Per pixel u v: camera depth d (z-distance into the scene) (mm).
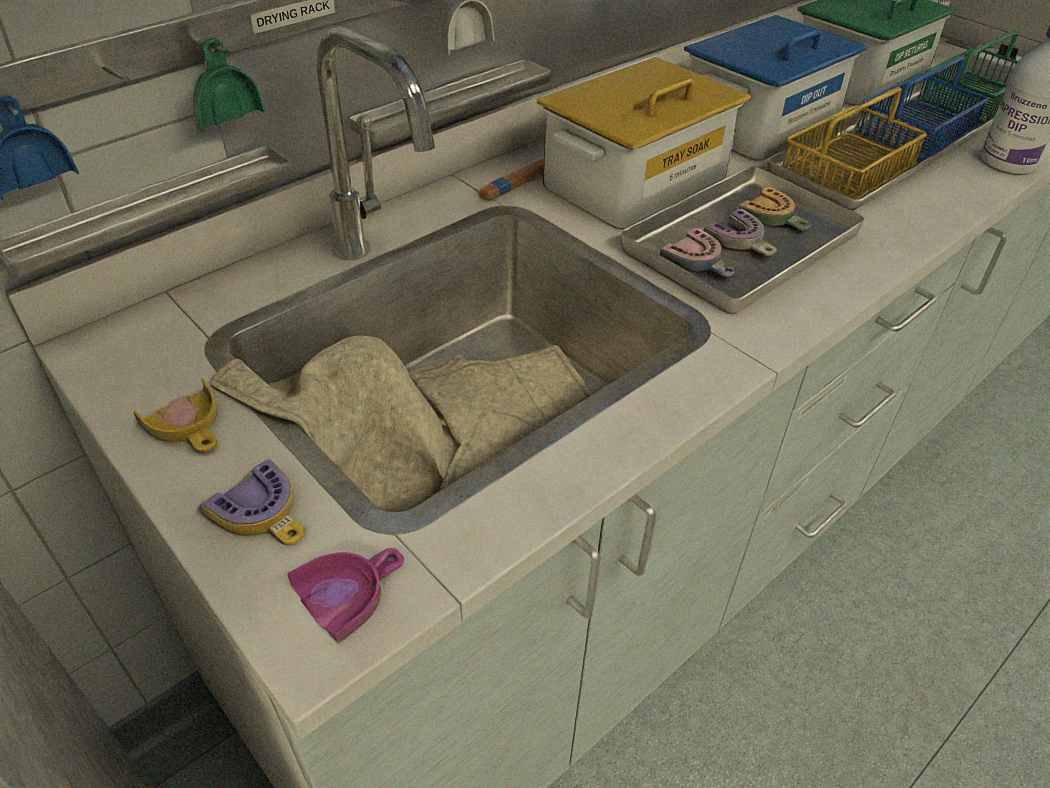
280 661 679
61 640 1253
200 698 1563
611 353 1155
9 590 1138
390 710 830
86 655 1305
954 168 1323
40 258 868
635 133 1083
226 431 870
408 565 751
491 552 763
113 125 908
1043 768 1506
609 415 896
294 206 1110
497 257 1229
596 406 904
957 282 1444
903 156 1268
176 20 881
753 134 1299
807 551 1868
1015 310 1954
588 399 912
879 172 1232
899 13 1462
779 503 1403
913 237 1167
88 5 826
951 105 1465
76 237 914
